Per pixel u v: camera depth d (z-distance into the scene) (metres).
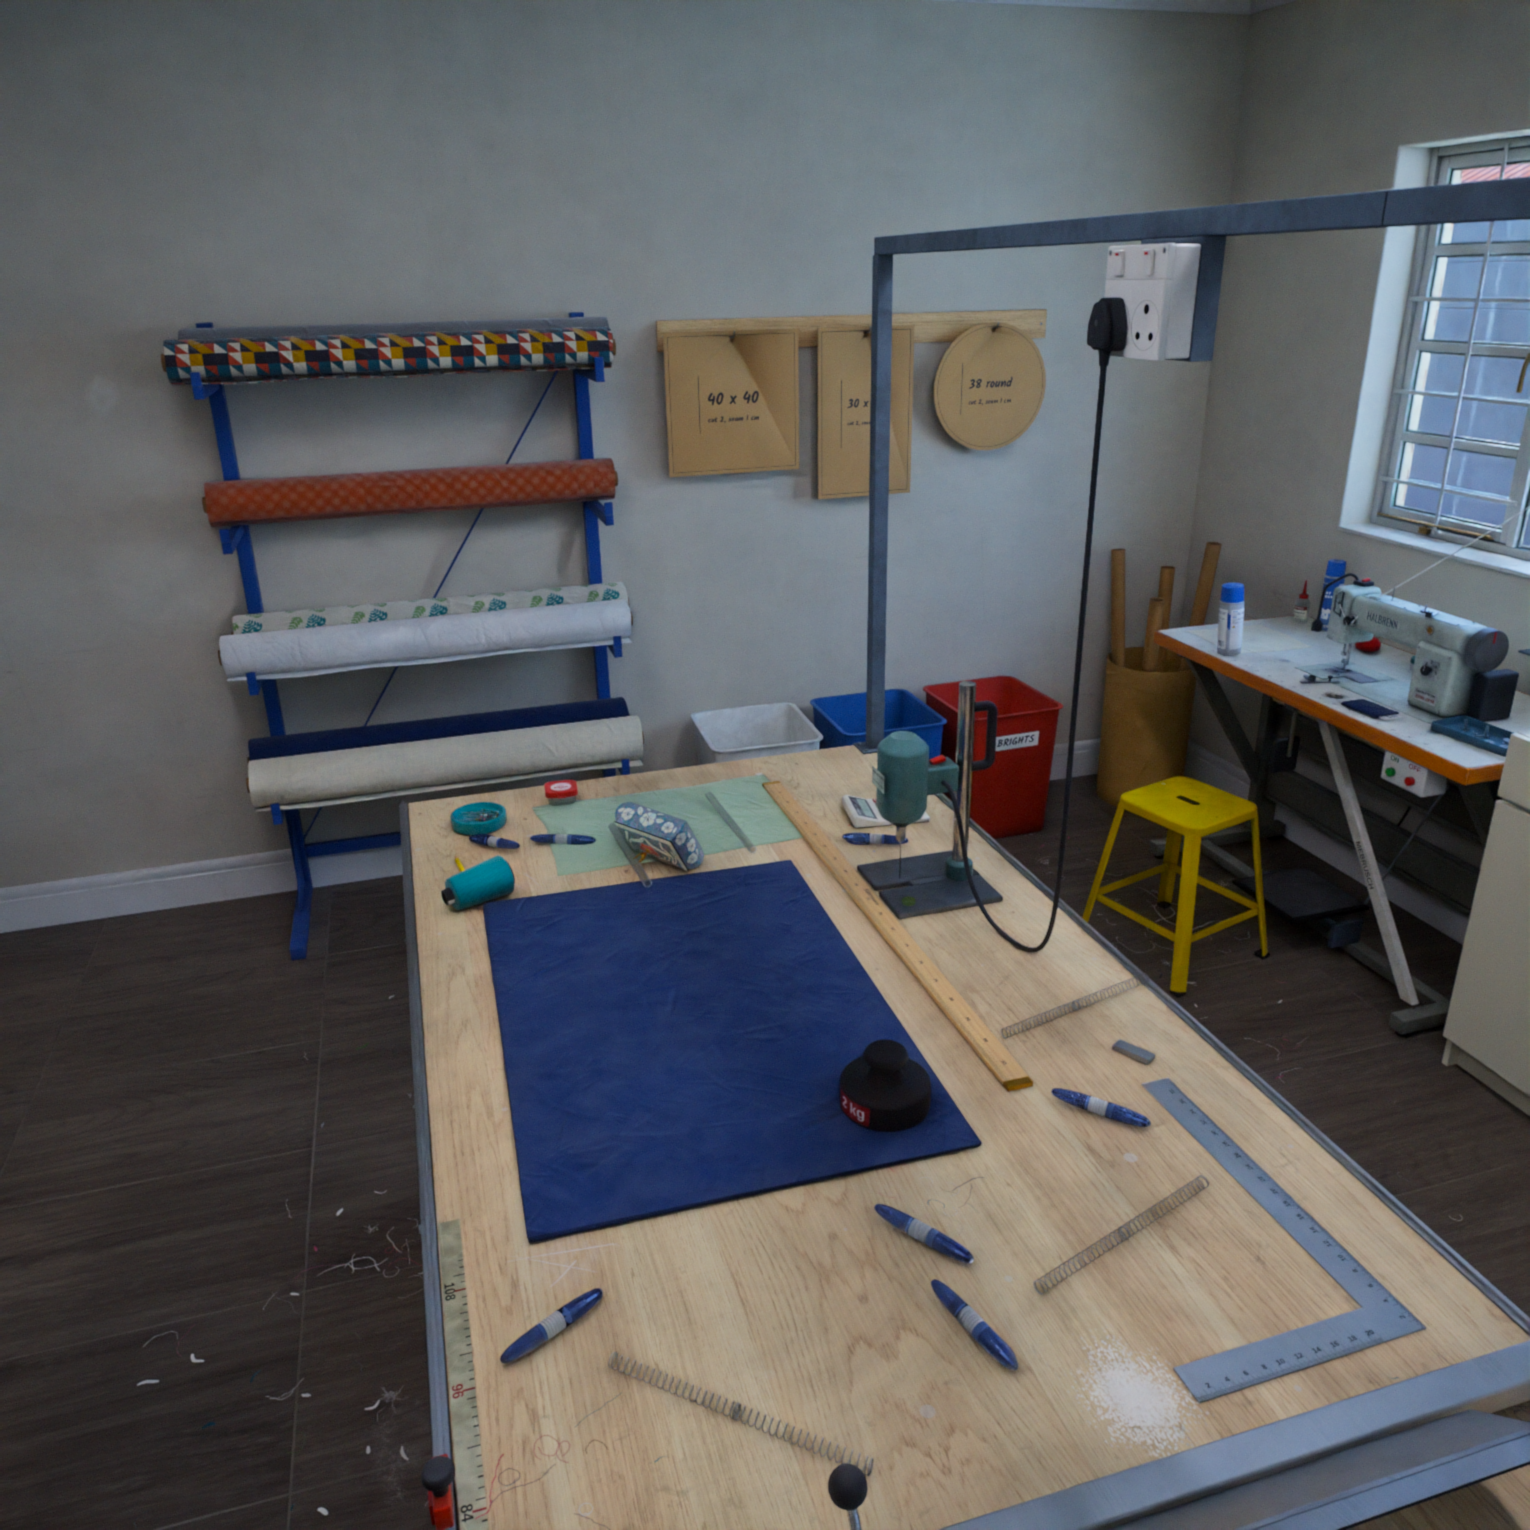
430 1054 1.556
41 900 3.645
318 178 3.212
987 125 3.671
